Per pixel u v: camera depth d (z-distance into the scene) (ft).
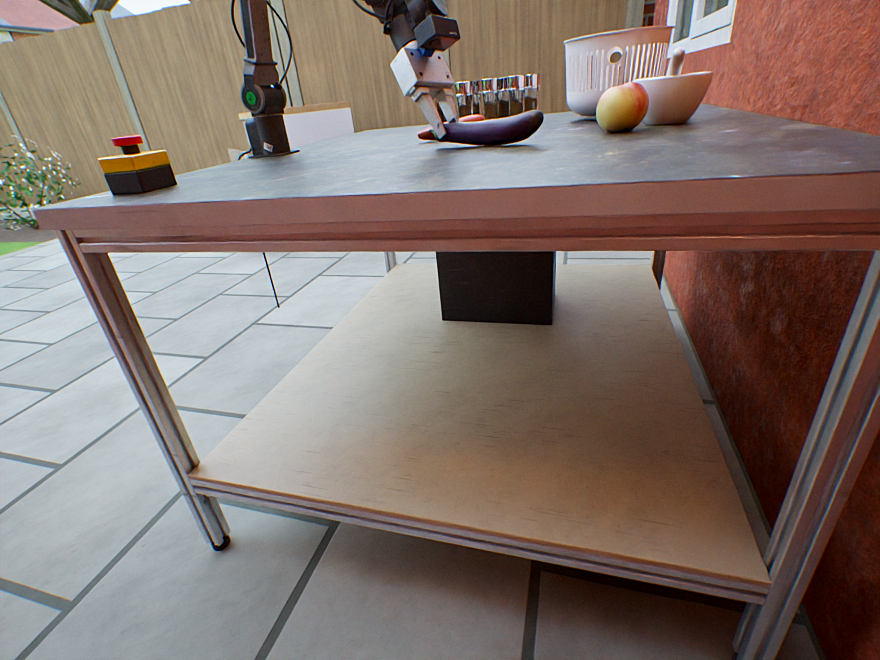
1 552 3.396
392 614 2.704
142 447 4.351
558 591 2.732
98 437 4.563
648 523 2.237
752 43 3.712
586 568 2.214
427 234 1.664
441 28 2.468
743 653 2.190
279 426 3.216
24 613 2.939
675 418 2.892
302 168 2.502
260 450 3.005
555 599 2.691
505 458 2.723
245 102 3.240
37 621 2.881
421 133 3.165
